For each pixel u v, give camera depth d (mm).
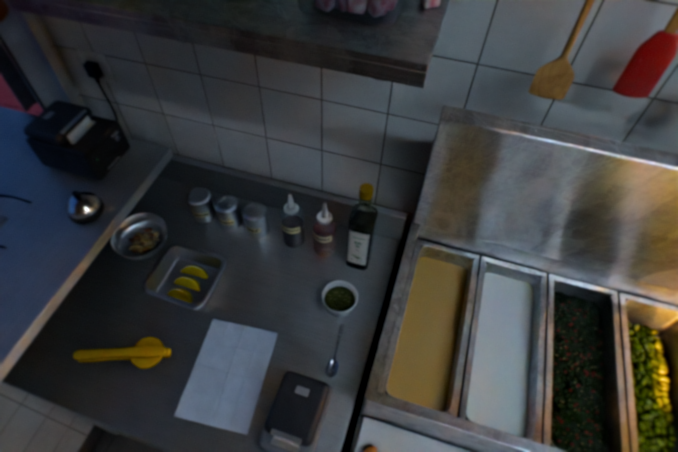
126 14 608
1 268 935
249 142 1129
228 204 1171
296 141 1073
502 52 746
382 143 991
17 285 910
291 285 1126
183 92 1063
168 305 1086
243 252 1185
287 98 976
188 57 972
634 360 1024
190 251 1132
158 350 970
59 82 1065
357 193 1152
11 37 1042
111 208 1041
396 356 1010
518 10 686
